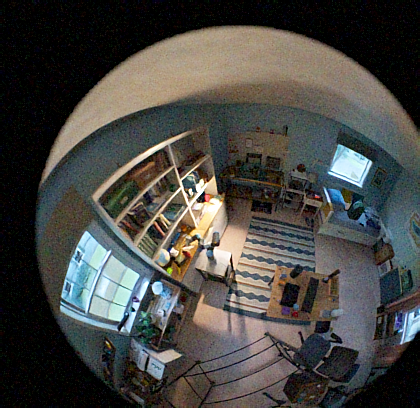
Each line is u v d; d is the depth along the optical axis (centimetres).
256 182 262.5
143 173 78.4
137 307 105.4
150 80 12.1
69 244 29.3
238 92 69.6
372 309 134.5
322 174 252.8
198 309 180.6
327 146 196.2
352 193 239.4
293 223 290.2
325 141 189.6
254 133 229.6
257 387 87.9
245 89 57.7
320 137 187.9
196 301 189.2
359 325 124.6
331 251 238.7
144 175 80.2
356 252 229.8
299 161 251.6
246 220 298.0
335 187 258.2
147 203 113.7
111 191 67.1
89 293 50.1
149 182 87.9
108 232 73.0
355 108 25.8
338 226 232.1
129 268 109.0
